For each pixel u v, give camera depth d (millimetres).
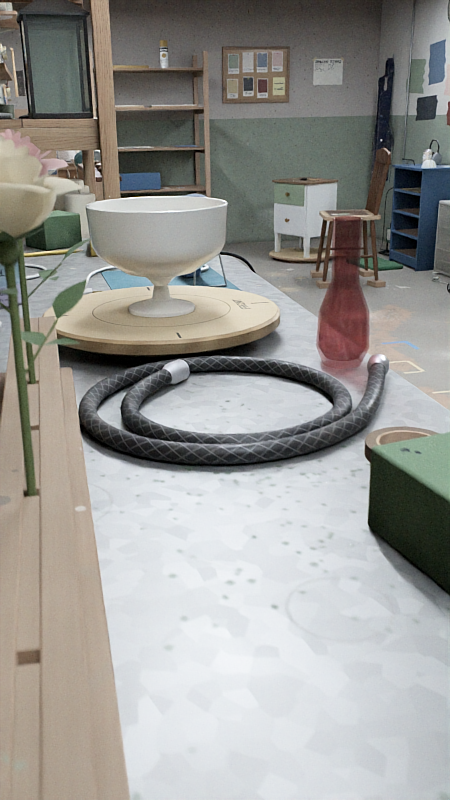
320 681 390
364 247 5815
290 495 579
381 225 7476
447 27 6020
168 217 867
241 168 7285
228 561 495
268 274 6020
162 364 838
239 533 528
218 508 562
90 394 746
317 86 7191
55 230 1656
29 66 1774
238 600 455
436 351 4016
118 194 1852
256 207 7435
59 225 1659
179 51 6842
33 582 356
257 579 476
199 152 6930
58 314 434
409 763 342
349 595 459
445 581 458
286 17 6941
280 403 763
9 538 393
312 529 531
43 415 554
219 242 924
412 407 747
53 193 396
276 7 6896
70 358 917
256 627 431
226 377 842
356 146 7450
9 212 370
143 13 6686
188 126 7061
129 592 465
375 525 522
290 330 1020
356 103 7317
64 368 848
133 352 853
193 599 457
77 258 1564
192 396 786
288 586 468
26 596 346
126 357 904
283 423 714
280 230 6586
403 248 6458
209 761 344
